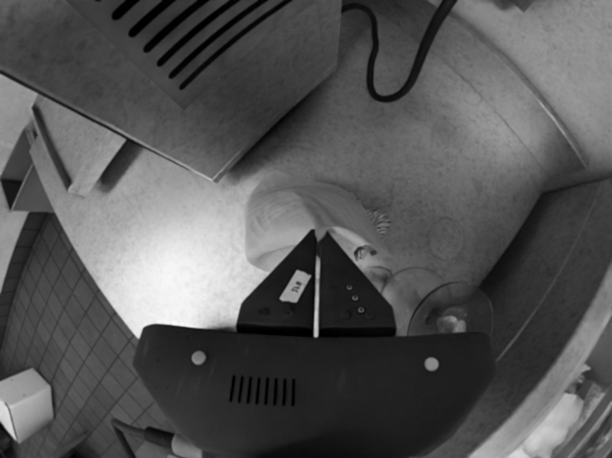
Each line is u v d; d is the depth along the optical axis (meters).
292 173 0.402
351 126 0.401
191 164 0.281
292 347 0.099
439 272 0.391
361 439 0.071
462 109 0.397
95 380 1.171
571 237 0.276
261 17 0.179
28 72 0.069
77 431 1.166
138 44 0.118
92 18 0.080
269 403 0.081
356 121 0.401
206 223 0.404
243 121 0.300
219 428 0.073
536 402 0.181
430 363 0.091
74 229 0.412
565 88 0.248
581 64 0.196
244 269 0.400
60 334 1.187
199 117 0.230
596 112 0.224
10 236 0.993
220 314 0.399
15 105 0.635
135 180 0.410
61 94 0.097
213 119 0.250
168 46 0.138
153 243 0.406
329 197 0.267
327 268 0.142
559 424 0.201
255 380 0.088
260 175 0.403
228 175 0.405
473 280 0.389
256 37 0.196
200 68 0.179
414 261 0.393
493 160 0.393
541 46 0.233
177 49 0.146
